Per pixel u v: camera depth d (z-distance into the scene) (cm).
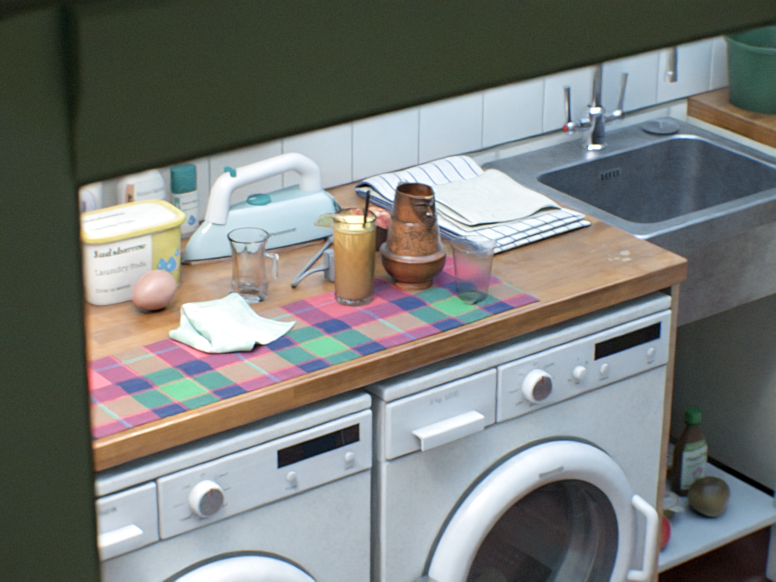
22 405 76.3
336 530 325.9
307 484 318.6
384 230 352.9
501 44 85.2
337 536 326.4
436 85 83.9
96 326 328.1
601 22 88.2
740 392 440.2
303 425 314.5
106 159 75.6
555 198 387.2
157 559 306.1
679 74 428.2
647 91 424.1
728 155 413.7
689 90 431.5
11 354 75.1
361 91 81.6
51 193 74.6
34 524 78.4
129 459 296.4
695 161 420.7
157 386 309.0
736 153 411.8
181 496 304.5
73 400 78.1
